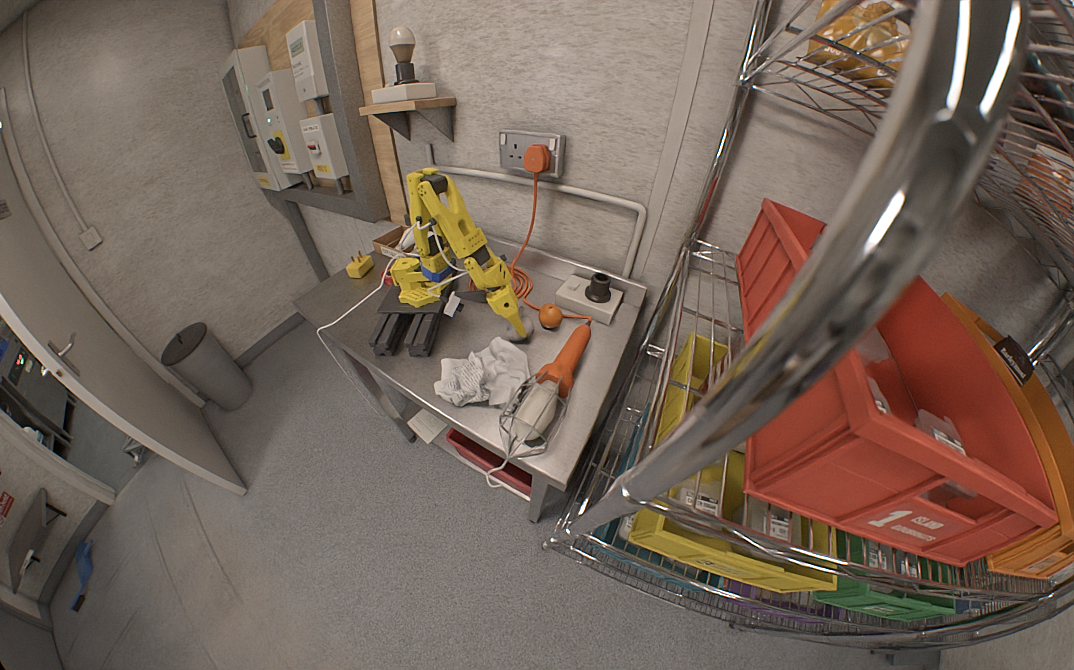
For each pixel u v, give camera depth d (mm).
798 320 56
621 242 584
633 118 415
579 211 585
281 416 1226
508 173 604
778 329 63
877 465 94
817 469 120
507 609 782
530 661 653
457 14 395
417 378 461
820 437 112
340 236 1213
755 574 272
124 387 501
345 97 567
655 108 387
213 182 922
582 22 339
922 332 218
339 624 648
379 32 471
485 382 439
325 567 786
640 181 483
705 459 102
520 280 669
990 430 90
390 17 436
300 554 795
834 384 120
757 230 351
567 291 599
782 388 65
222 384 1092
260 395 1294
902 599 152
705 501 361
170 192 736
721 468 450
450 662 628
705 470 449
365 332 530
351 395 1378
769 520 150
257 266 1329
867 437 87
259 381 1360
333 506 966
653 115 396
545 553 936
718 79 312
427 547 915
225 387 1112
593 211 570
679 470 116
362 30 469
